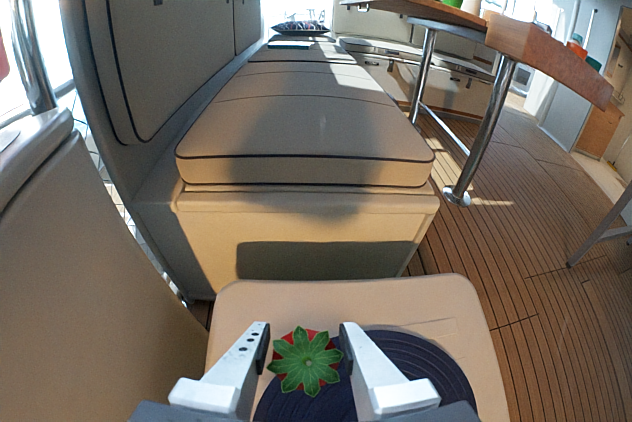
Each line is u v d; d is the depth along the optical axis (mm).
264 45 1144
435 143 1381
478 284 711
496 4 1318
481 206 994
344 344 102
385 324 286
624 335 401
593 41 950
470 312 290
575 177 1359
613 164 1834
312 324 286
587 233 881
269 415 201
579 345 465
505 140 1596
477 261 779
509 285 697
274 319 289
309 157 363
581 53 295
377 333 271
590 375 363
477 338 260
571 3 1110
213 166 367
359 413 69
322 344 103
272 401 213
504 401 189
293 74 635
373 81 667
